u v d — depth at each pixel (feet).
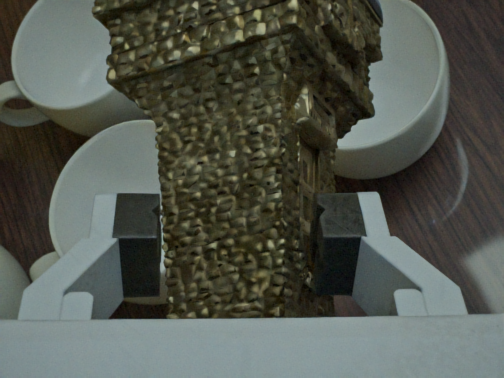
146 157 1.876
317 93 0.700
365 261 0.600
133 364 0.462
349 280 0.623
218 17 0.675
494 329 0.492
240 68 0.668
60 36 2.062
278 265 0.619
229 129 0.671
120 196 0.621
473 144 1.783
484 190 1.739
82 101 2.098
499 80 1.816
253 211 0.640
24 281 1.841
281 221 0.629
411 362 0.470
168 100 0.696
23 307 0.526
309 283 0.648
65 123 1.889
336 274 0.619
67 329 0.482
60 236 1.742
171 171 0.686
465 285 1.681
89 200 1.857
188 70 0.682
